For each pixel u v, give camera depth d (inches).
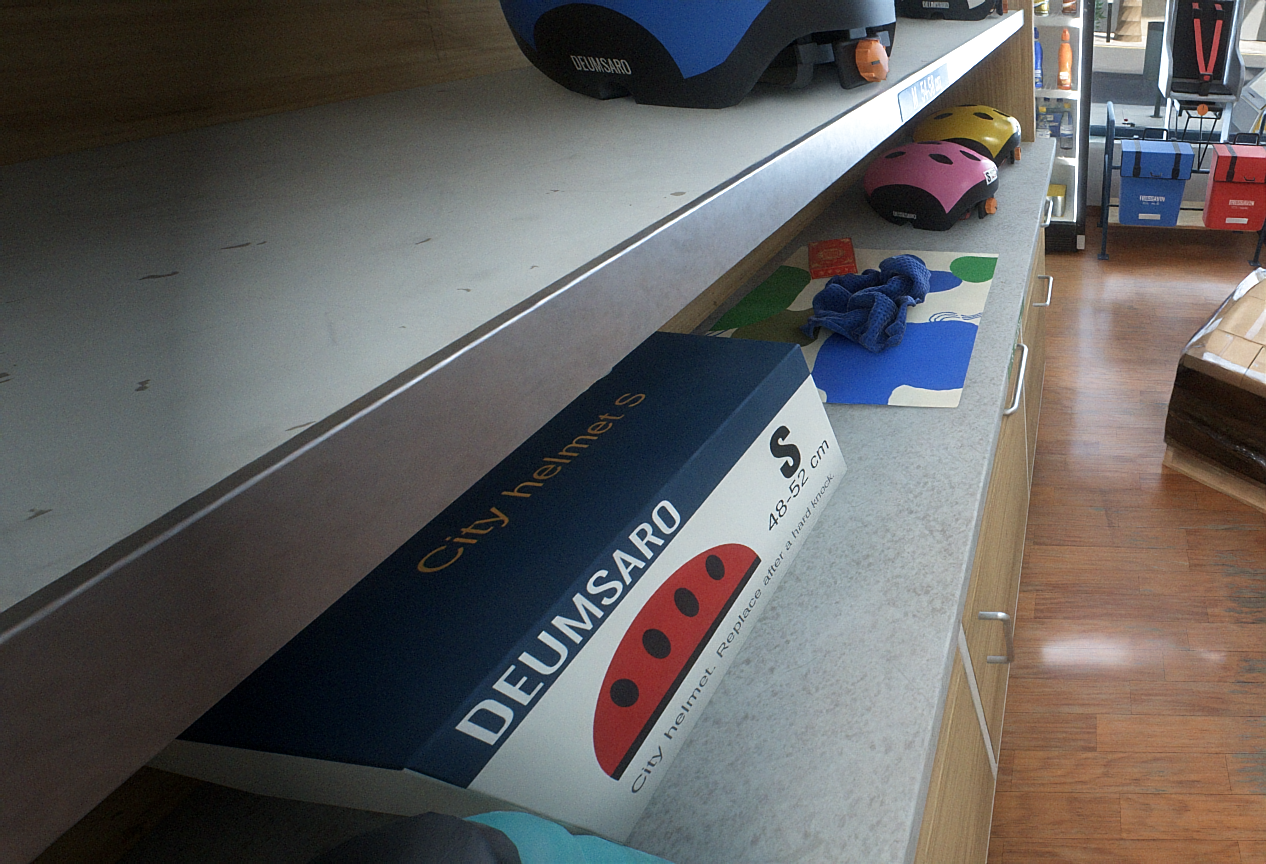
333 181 8.33
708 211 8.00
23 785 2.84
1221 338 54.01
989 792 32.02
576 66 12.83
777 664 13.00
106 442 4.01
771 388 13.43
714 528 11.90
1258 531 55.95
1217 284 99.83
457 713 7.28
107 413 4.24
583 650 9.04
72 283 5.72
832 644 13.44
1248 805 37.44
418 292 5.87
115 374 4.61
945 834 19.88
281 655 7.72
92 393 4.41
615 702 9.76
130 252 6.31
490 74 15.24
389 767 6.76
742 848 10.31
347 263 6.31
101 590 3.06
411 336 5.22
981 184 33.52
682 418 11.97
